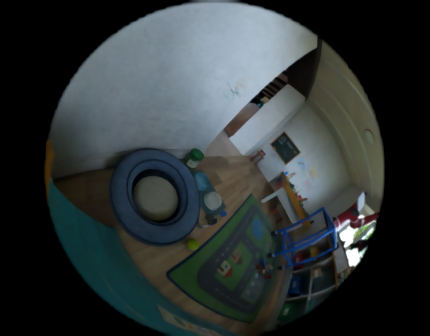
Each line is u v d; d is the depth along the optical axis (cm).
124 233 25.8
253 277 44.3
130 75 13.2
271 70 35.9
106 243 9.2
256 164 241.9
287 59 24.3
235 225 73.5
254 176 177.8
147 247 29.4
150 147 50.5
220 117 64.6
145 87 21.5
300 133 162.4
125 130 30.3
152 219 35.8
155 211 37.6
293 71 65.8
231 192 99.2
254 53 22.5
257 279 43.7
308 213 164.4
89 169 22.7
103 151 26.9
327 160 126.0
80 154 14.4
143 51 7.9
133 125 31.7
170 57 15.8
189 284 25.8
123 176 27.9
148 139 44.8
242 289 32.9
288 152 188.9
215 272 37.9
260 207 120.4
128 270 10.6
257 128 178.0
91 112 10.6
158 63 15.7
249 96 56.5
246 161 199.9
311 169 157.8
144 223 27.3
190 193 49.8
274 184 220.2
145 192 39.1
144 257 24.9
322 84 42.4
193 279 29.1
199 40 12.5
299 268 55.1
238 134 204.7
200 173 80.2
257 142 184.2
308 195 166.1
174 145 63.4
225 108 58.3
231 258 50.4
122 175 27.7
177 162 52.4
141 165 38.9
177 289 20.7
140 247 27.1
